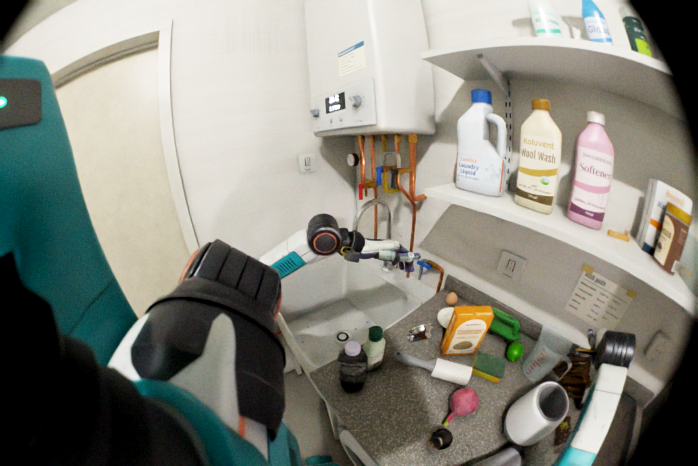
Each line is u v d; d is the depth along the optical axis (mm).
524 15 202
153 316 106
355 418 381
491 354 458
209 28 526
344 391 453
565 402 154
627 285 157
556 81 231
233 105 717
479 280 643
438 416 344
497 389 352
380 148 914
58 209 62
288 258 456
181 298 127
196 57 559
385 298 970
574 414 154
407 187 848
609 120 145
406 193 784
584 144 188
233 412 75
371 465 377
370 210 1105
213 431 53
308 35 627
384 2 370
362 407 406
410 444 297
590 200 205
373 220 1105
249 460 51
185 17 447
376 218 1029
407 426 340
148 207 735
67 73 250
